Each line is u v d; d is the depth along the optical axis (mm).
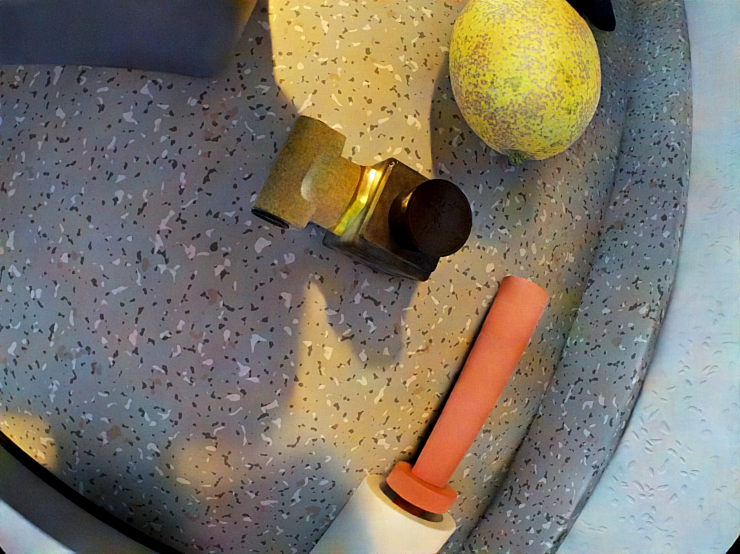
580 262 234
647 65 236
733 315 146
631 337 189
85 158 133
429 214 124
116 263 142
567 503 173
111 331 142
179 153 149
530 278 218
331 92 170
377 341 185
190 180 151
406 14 181
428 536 144
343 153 174
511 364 176
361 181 142
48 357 130
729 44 172
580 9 192
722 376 139
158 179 146
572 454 189
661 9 228
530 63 134
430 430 200
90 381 138
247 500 166
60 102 125
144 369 148
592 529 164
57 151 128
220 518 161
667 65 216
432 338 196
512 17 134
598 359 204
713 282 164
